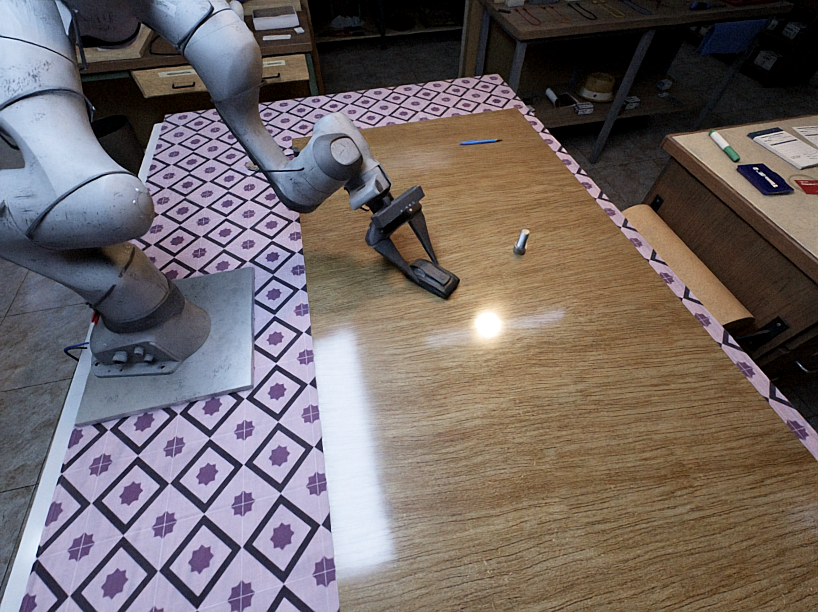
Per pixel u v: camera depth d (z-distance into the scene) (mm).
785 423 660
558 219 985
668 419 666
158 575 540
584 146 2652
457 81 1480
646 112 2350
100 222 467
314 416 677
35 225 453
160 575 540
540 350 751
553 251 915
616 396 692
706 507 583
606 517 576
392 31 3665
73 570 544
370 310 814
